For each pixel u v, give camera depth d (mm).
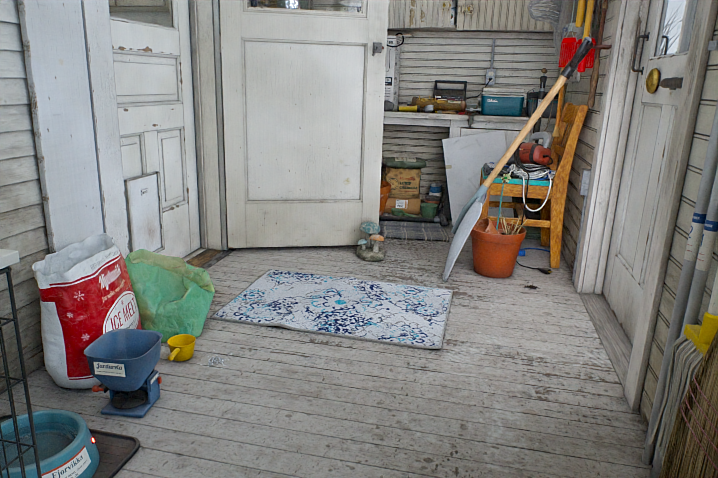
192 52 2696
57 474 1191
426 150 4105
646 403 1549
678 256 1415
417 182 3917
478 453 1407
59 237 1753
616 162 2326
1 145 1537
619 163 2325
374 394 1659
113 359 1422
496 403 1631
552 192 2769
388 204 3955
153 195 2470
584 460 1393
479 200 2624
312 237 3007
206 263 2752
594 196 2400
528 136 3546
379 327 2094
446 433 1484
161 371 1749
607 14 2511
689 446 926
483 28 3542
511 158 3052
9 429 1308
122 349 1596
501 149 3518
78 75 1771
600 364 1882
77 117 1784
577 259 2627
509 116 3523
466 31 3810
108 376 1447
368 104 2859
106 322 1613
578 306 2376
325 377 1746
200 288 2030
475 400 1644
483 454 1404
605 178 2365
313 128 2856
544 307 2353
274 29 2678
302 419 1525
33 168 1655
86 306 1558
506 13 3488
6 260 853
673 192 1437
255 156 2843
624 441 1474
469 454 1403
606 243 2422
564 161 2717
